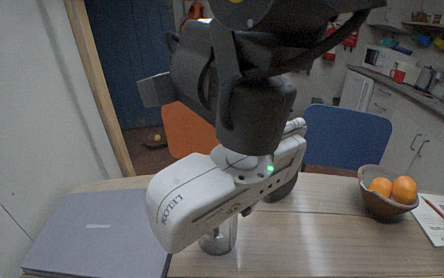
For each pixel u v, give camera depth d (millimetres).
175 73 142
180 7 1386
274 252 350
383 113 1291
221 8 72
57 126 443
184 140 759
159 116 2450
